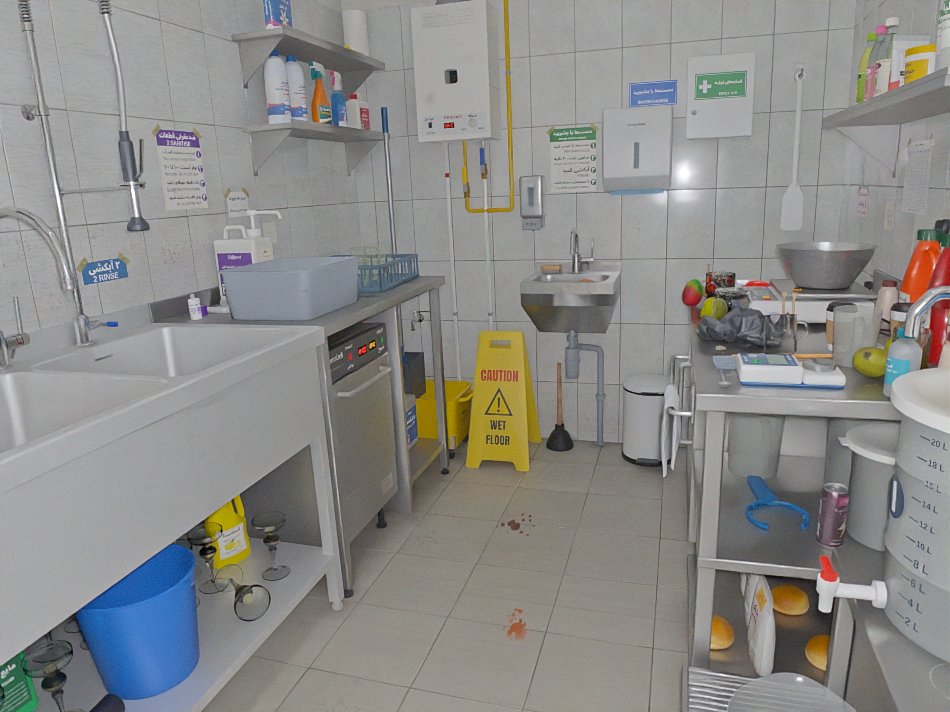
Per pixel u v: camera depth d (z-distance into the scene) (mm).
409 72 3062
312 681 1731
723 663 1505
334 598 2014
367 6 3043
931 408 861
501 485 2837
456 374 3395
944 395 923
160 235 2041
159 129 2015
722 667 1493
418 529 2499
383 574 2212
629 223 2953
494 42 2852
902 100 1312
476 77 2798
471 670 1748
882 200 2127
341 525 2020
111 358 1758
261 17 2486
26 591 994
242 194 2421
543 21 2836
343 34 3098
